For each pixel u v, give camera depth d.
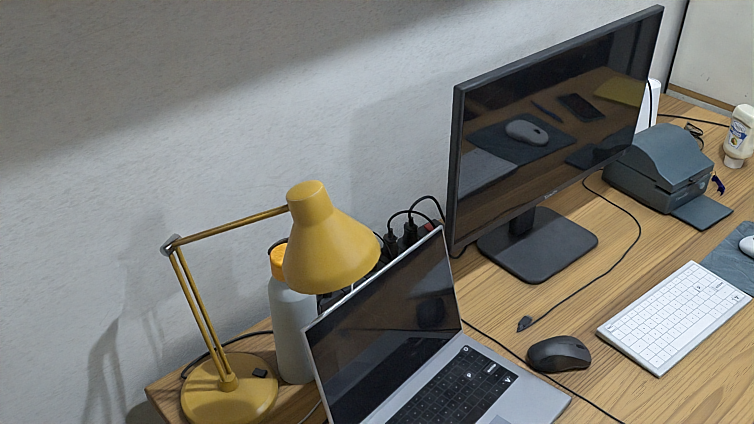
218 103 1.034
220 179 1.100
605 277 1.370
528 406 1.104
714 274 1.355
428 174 1.465
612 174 1.604
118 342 1.108
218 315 1.232
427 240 1.119
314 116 1.175
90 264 1.009
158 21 0.915
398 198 1.432
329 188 1.279
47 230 0.941
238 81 1.041
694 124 1.857
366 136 1.284
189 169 1.052
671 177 1.492
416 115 1.353
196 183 1.072
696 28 1.889
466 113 1.077
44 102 0.862
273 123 1.122
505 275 1.377
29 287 0.960
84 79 0.883
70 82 0.873
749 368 1.183
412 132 1.368
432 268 1.139
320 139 1.208
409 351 1.128
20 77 0.830
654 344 1.211
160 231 1.067
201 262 1.150
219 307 1.225
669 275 1.374
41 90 0.853
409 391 1.129
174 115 0.993
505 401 1.112
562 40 1.581
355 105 1.229
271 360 1.204
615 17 1.692
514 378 1.149
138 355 1.148
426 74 1.319
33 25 0.814
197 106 1.012
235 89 1.044
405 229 1.373
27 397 1.038
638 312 1.269
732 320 1.274
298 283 0.841
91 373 1.099
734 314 1.279
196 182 1.071
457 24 1.315
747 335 1.244
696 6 1.866
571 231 1.468
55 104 0.872
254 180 1.148
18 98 0.839
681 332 1.234
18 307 0.963
